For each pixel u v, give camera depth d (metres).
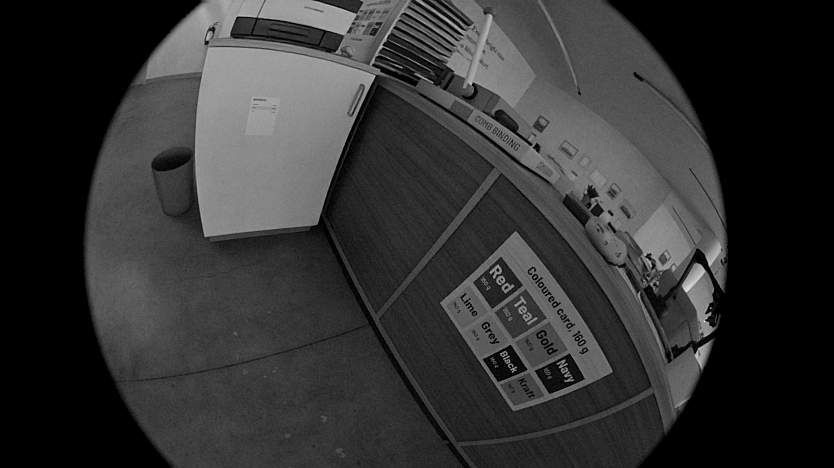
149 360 0.370
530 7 2.236
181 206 0.793
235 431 0.436
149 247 0.606
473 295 0.580
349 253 1.058
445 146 0.586
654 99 1.729
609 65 2.222
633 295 0.415
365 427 0.684
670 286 1.016
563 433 0.369
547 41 3.299
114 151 0.561
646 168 4.281
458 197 0.582
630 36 0.929
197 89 1.781
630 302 0.292
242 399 0.536
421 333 0.755
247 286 0.840
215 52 0.297
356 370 0.845
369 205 0.888
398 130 0.713
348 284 1.128
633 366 0.262
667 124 1.873
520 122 0.746
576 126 6.025
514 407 0.494
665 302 0.583
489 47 4.819
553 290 0.419
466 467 0.652
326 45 0.538
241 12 0.262
